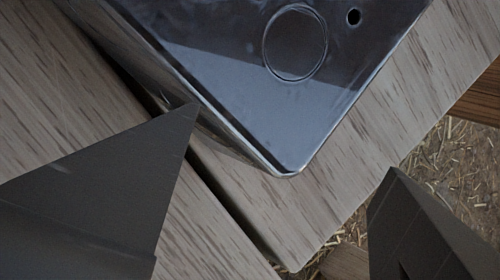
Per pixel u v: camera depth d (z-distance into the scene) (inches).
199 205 11.18
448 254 4.68
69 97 9.90
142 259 2.86
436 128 51.68
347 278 46.85
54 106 9.83
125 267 2.77
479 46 13.30
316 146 9.79
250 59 9.06
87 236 2.87
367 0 9.72
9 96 9.51
